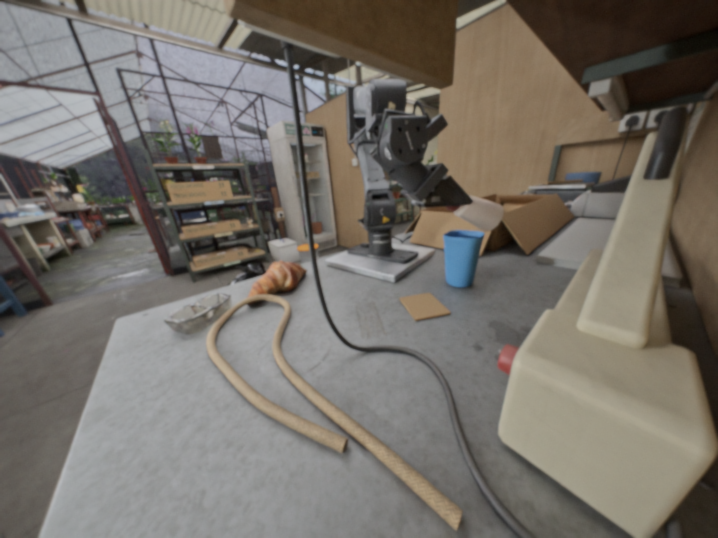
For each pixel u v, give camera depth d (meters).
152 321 0.384
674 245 0.565
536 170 1.622
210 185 2.724
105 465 0.182
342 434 0.192
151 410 0.225
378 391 0.229
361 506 0.149
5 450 1.032
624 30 0.373
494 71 1.643
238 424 0.206
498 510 0.140
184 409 0.224
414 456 0.174
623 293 0.166
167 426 0.209
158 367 0.281
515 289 0.407
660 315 0.218
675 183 0.225
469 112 1.838
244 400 0.229
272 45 2.843
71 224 5.086
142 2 2.079
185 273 3.132
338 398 0.225
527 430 0.156
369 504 0.150
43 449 1.025
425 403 0.214
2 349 1.755
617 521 0.130
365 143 0.569
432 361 0.262
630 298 0.162
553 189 1.227
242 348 0.304
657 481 0.112
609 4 0.310
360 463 0.172
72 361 1.572
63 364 1.549
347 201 3.396
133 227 8.069
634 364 0.136
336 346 0.296
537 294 0.386
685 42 0.411
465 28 1.700
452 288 0.426
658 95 0.761
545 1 0.296
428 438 0.185
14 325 2.090
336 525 0.142
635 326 0.149
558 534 0.132
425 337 0.302
